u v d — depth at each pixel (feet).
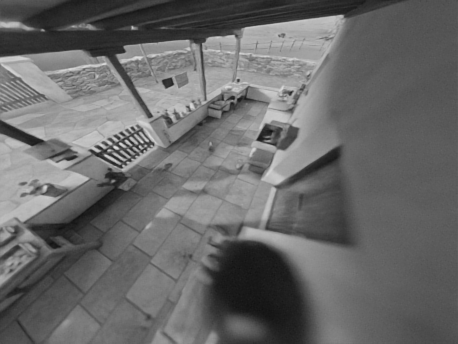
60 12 2.903
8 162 8.839
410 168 1.059
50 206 5.343
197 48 8.746
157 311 4.505
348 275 1.077
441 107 1.072
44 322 4.276
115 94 17.216
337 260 1.223
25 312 4.408
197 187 7.913
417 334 0.662
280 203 6.416
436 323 0.631
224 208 7.067
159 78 22.473
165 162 9.233
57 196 5.510
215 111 12.940
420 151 1.054
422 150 1.045
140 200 7.257
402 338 0.695
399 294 0.780
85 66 15.811
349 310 0.957
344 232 2.568
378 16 3.491
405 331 0.698
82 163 5.605
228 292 0.767
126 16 4.051
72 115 13.260
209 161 9.417
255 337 0.628
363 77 2.550
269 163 7.299
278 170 6.413
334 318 1.016
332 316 1.035
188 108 10.603
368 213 1.182
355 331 0.873
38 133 11.090
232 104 14.975
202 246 5.843
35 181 4.777
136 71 20.742
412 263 0.796
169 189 7.767
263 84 21.822
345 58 4.394
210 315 0.732
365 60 2.867
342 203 2.964
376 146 1.469
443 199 0.812
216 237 6.103
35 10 2.947
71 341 4.040
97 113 13.678
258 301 0.685
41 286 4.841
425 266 0.746
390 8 3.028
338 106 2.946
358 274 1.017
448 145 0.917
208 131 11.991
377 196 1.185
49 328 4.197
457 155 0.852
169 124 9.479
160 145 10.247
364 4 4.778
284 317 0.647
